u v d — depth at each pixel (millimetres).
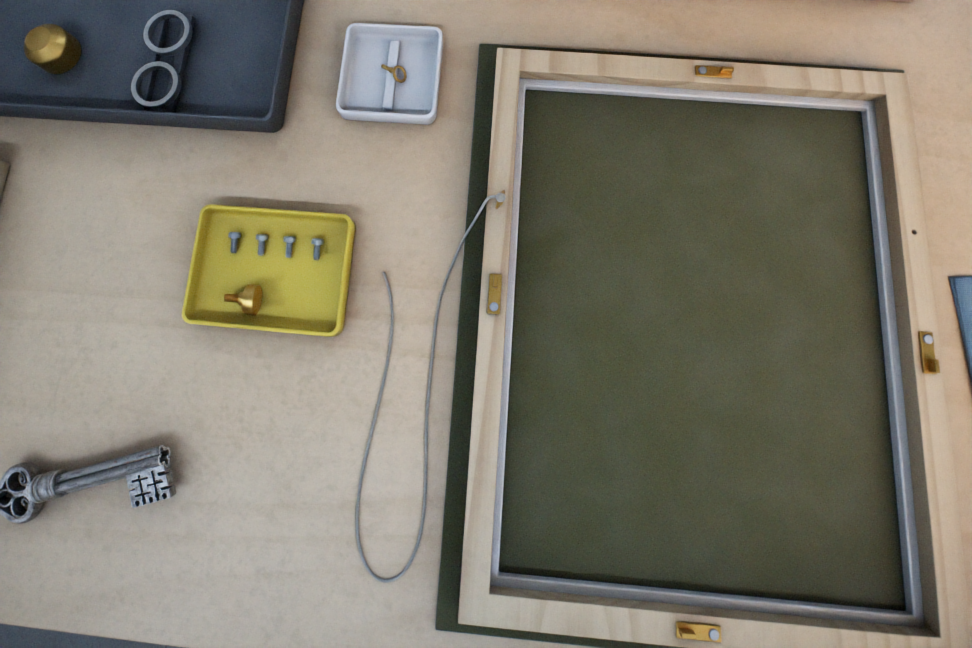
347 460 400
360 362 416
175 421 410
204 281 431
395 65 460
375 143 455
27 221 450
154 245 442
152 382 417
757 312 410
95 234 446
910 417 377
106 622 381
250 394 413
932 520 355
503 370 399
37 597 386
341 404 409
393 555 384
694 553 374
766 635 343
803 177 432
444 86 464
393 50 463
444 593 374
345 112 443
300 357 418
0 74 479
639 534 378
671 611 349
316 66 473
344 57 454
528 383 404
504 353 402
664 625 347
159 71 474
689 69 433
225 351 421
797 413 393
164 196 451
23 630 1180
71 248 444
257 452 403
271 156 456
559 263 423
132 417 412
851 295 410
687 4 474
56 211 451
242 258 434
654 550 376
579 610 350
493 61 464
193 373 418
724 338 406
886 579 367
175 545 390
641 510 382
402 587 380
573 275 421
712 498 382
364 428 405
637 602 358
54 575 389
